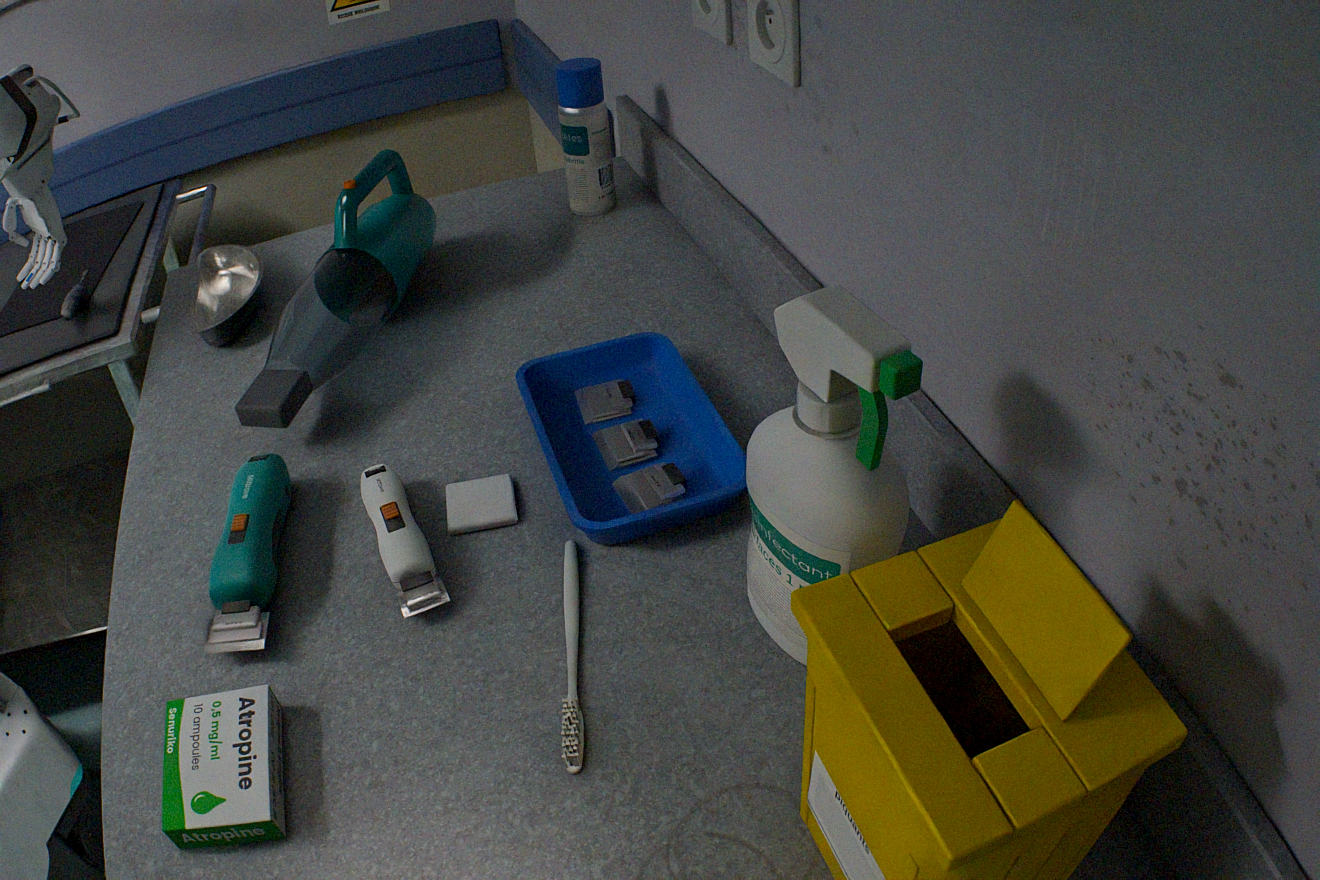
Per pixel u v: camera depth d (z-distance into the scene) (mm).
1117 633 296
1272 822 350
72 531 1663
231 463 751
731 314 867
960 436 590
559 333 863
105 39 1450
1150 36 337
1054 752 307
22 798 1075
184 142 1623
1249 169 308
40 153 998
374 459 742
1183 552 408
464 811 495
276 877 459
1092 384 453
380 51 1665
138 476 747
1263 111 289
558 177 1139
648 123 1044
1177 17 316
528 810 495
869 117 600
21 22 1334
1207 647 399
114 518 1688
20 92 878
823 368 458
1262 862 334
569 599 607
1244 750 374
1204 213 342
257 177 1743
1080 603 313
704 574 624
